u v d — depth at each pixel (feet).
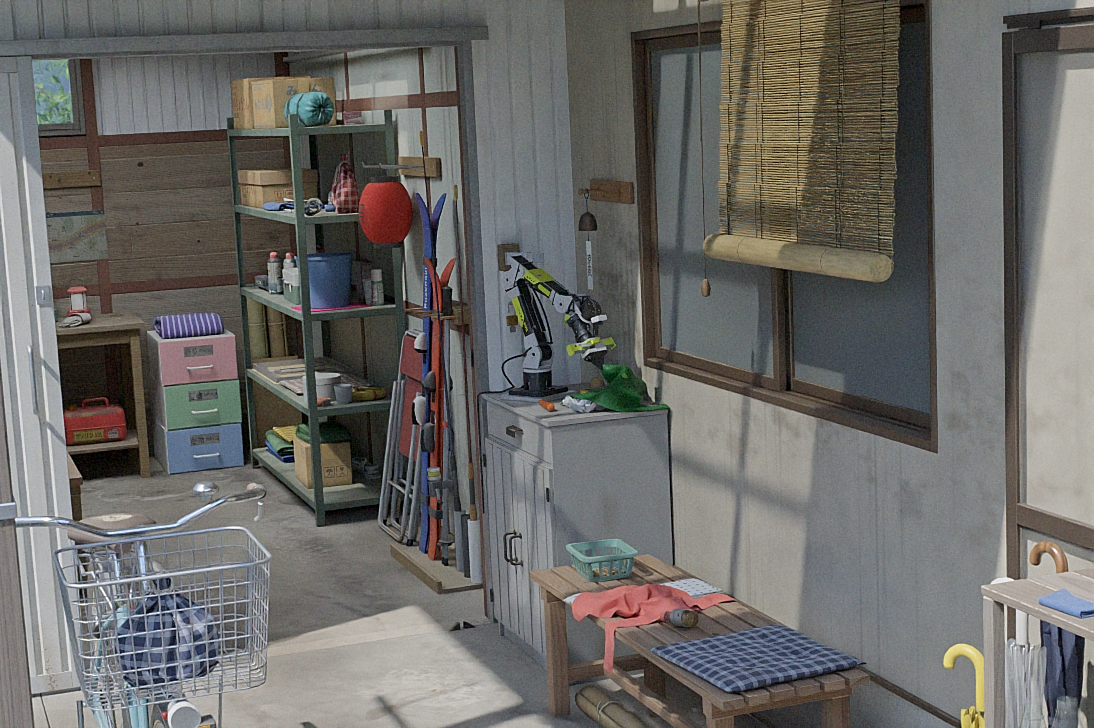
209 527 25.811
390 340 26.723
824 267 13.743
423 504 23.497
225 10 18.449
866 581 14.611
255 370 29.421
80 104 30.301
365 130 25.049
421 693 18.016
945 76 12.826
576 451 17.748
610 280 19.244
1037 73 11.687
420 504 26.007
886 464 14.130
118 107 30.828
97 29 18.023
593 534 17.926
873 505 14.385
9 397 17.995
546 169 19.911
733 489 16.834
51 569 18.354
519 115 19.721
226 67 31.398
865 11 13.312
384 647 19.624
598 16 18.852
